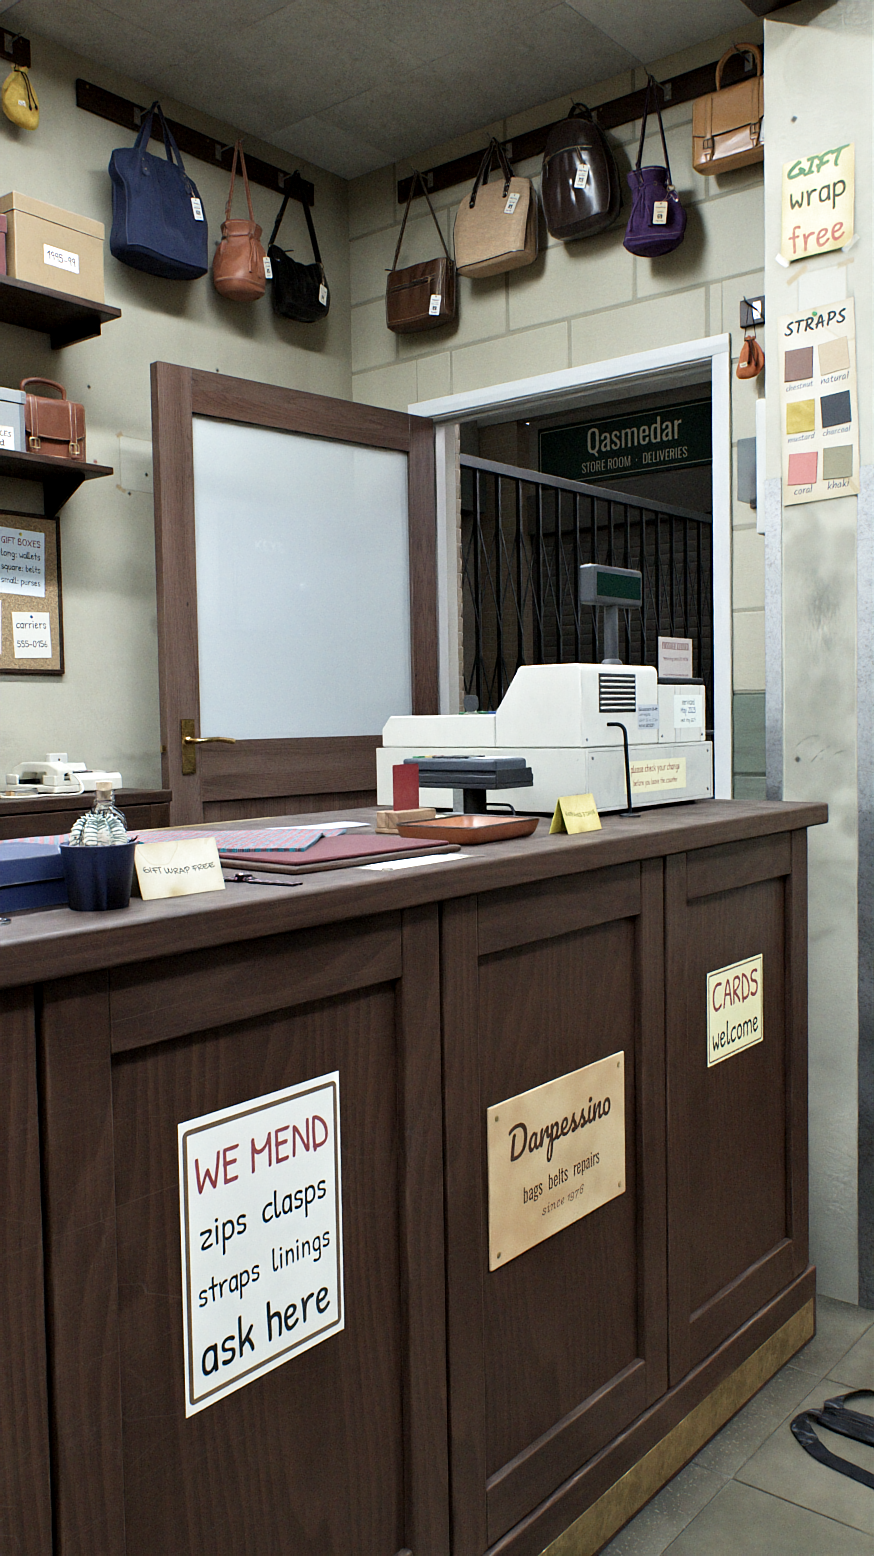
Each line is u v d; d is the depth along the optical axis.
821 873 2.248
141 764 3.592
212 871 1.153
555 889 1.495
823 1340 2.121
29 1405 0.946
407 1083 1.285
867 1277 2.228
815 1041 2.271
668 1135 1.723
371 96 3.652
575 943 1.555
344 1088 1.232
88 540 3.440
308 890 1.145
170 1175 1.065
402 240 4.082
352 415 3.790
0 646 3.222
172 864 1.124
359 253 4.203
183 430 3.380
